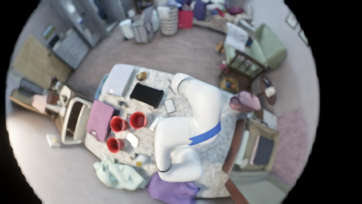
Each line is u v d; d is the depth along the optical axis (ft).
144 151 1.741
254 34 2.042
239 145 1.238
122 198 0.901
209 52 4.628
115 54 5.337
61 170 0.578
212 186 1.286
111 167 1.287
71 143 1.447
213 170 1.438
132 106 2.076
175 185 1.300
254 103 1.312
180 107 1.966
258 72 2.428
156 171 1.537
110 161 1.477
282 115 1.166
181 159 1.254
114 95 2.035
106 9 5.196
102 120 1.767
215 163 1.488
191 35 5.257
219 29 5.041
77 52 5.078
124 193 1.067
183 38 5.178
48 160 0.456
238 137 1.384
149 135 1.843
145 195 1.219
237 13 2.979
